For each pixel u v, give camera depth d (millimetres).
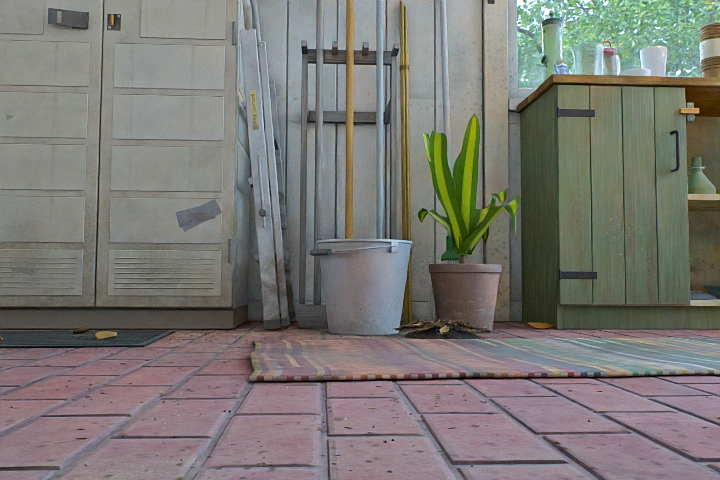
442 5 2511
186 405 826
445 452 610
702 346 1538
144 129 2018
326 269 1878
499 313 2475
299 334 1874
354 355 1318
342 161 2499
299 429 696
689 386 997
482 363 1198
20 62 2007
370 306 1829
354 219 2488
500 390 949
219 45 2051
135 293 1987
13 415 760
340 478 528
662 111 2146
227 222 2020
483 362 1217
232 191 2026
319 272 2147
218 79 2041
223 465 564
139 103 2022
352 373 1044
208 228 2012
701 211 2531
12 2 2017
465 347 1483
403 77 2466
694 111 2140
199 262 2004
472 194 2004
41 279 1973
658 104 2147
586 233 2106
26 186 1986
